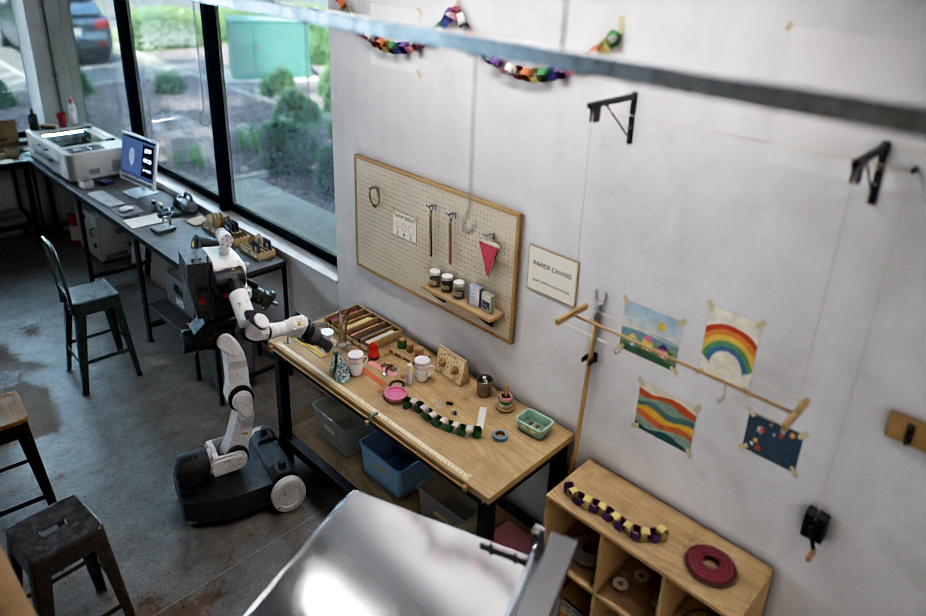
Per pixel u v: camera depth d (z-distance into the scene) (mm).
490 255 3518
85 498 4108
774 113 2457
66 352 5194
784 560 2858
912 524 2471
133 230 5386
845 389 2519
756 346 2714
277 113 12280
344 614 2236
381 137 3990
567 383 3455
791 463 2732
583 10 2885
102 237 6886
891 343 2374
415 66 3656
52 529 3886
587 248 3168
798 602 2860
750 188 2581
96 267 6884
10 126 7080
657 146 2802
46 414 4791
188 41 18820
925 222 2217
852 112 1255
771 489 2821
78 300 4892
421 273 4001
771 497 2829
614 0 2778
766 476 2822
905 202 2216
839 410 2552
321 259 4957
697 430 2996
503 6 3165
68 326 5159
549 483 3586
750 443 2834
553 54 1669
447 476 3191
